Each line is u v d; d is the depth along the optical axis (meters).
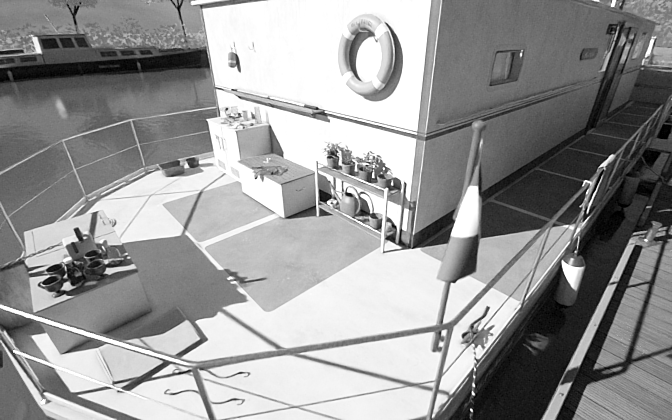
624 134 6.497
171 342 2.025
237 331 2.132
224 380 1.828
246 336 2.097
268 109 3.934
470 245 0.973
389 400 1.733
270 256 2.852
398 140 2.655
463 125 2.809
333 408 1.695
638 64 8.222
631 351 2.000
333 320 2.221
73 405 1.623
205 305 2.334
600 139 6.155
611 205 4.629
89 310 1.989
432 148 2.587
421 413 1.673
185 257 2.833
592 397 1.745
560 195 3.964
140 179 4.348
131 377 1.807
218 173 4.534
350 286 2.521
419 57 2.272
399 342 2.063
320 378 1.844
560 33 3.642
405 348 2.024
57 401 1.667
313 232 3.198
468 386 1.803
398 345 2.043
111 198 3.844
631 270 2.699
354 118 2.934
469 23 2.329
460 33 2.296
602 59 5.388
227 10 3.871
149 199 3.822
